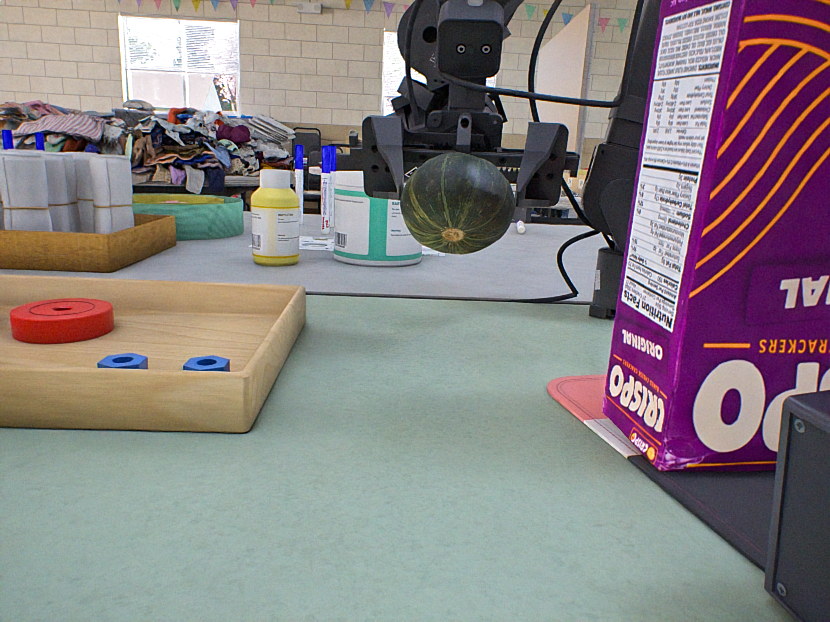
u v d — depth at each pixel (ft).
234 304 1.548
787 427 0.576
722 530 0.746
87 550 0.664
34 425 0.930
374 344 1.430
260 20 25.680
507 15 1.738
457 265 2.534
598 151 1.639
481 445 0.952
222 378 0.925
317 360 1.301
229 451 0.894
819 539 0.555
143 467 0.839
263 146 10.395
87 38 25.544
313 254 2.629
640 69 1.588
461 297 1.969
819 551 0.557
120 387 0.921
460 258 2.714
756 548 0.714
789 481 0.586
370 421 1.018
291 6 25.603
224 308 1.549
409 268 2.413
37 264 2.037
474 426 1.018
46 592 0.599
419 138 1.515
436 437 0.972
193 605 0.592
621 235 1.647
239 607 0.592
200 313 1.548
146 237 2.338
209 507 0.754
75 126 8.116
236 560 0.659
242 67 26.095
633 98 1.587
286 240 2.306
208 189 9.434
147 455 0.871
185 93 26.577
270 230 2.277
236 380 0.927
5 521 0.707
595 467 0.900
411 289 2.037
